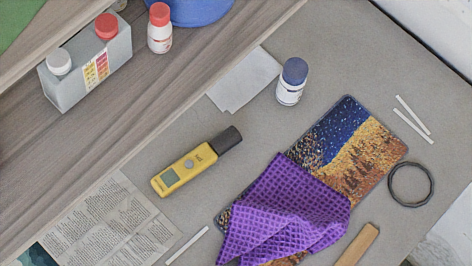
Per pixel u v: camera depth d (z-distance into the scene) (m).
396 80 1.367
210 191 1.277
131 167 1.300
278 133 1.324
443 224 1.773
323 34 1.414
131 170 1.297
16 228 0.839
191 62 0.934
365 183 1.275
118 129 0.894
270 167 1.290
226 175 1.290
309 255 1.222
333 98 1.353
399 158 1.294
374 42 1.405
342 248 1.226
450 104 1.342
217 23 0.959
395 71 1.376
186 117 1.342
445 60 1.394
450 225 1.750
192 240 1.236
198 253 1.228
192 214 1.259
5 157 0.879
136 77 0.926
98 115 0.903
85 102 0.911
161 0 0.952
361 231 1.234
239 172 1.292
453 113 1.334
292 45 1.405
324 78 1.372
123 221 1.254
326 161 1.295
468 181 1.273
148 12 0.968
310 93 1.359
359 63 1.385
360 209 1.256
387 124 1.327
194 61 0.935
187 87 0.918
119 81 0.923
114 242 1.238
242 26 0.956
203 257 1.224
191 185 1.283
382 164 1.290
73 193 0.858
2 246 0.830
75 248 1.234
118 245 1.235
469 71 1.358
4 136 0.892
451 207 1.697
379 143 1.308
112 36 0.872
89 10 0.591
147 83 0.922
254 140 1.319
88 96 0.915
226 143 1.287
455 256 1.823
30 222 0.843
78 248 1.234
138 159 1.306
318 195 1.264
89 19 0.600
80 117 0.902
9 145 0.886
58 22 0.583
